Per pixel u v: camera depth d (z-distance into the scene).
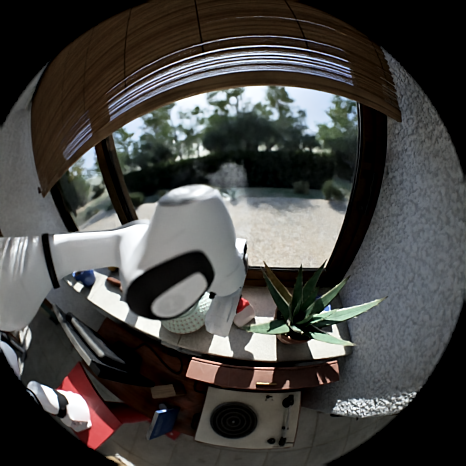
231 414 0.251
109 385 0.324
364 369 0.140
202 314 0.350
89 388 0.176
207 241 0.156
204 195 0.142
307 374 0.196
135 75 0.121
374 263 0.233
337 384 0.203
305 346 0.283
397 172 0.133
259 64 0.104
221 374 0.234
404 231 0.136
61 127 0.174
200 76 0.129
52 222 0.513
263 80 0.118
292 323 0.266
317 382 0.170
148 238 0.138
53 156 0.240
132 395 0.317
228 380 0.220
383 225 0.204
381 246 0.210
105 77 0.108
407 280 0.116
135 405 0.275
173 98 0.152
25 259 0.053
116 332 0.601
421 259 0.086
